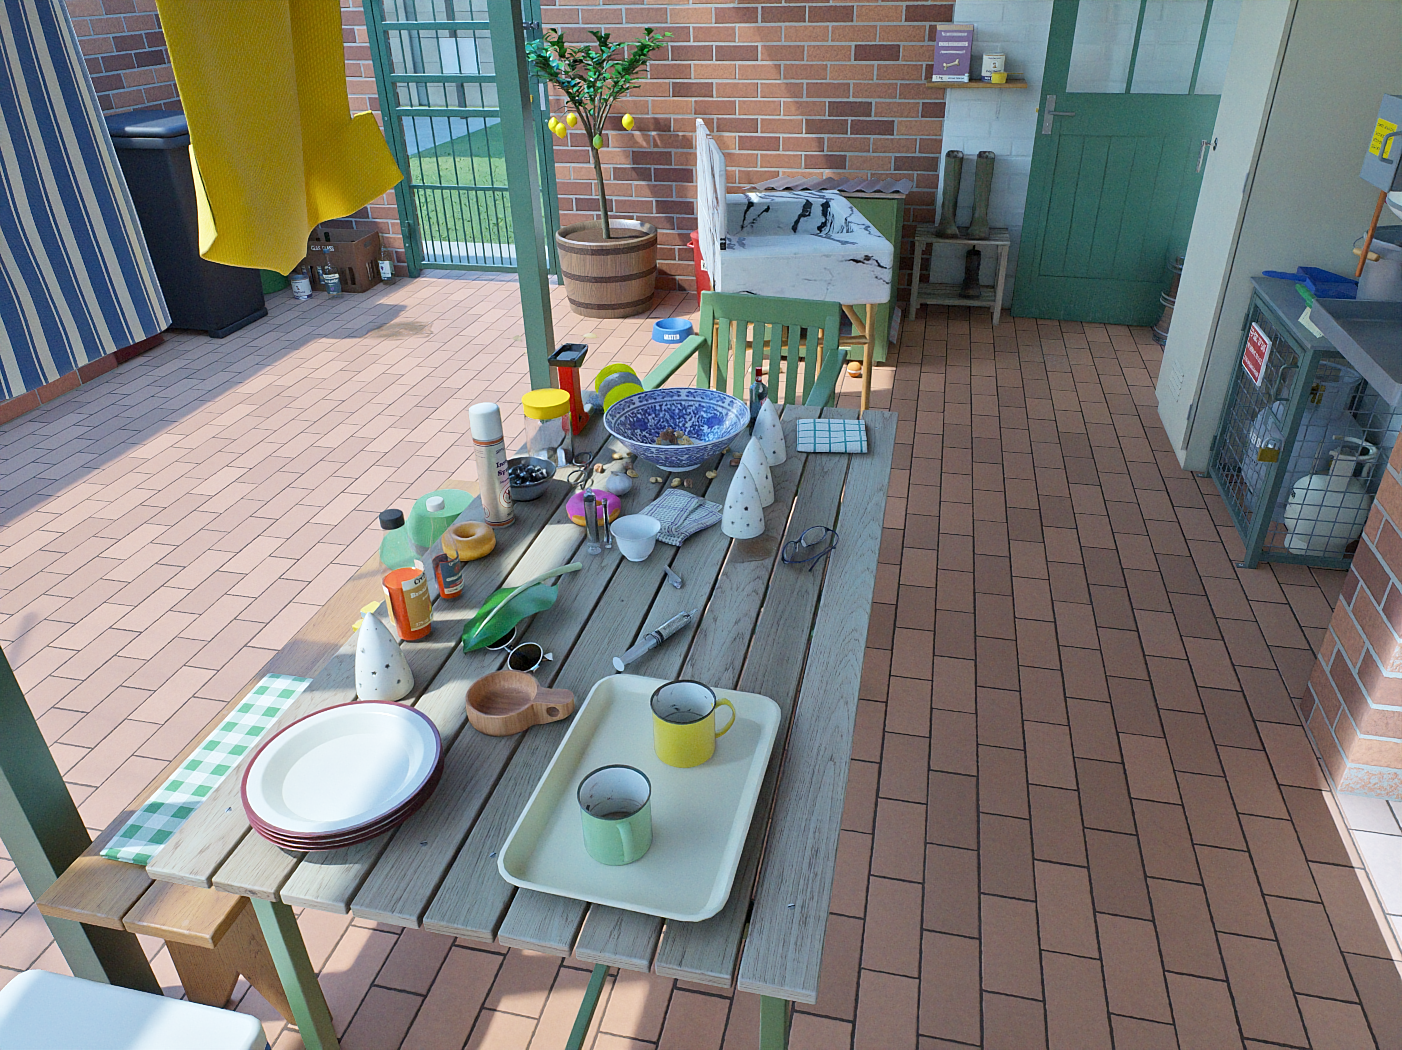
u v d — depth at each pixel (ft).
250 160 6.231
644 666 4.828
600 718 4.478
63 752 7.889
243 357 15.749
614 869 3.740
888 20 15.505
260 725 5.871
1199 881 6.614
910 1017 5.805
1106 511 10.976
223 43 5.918
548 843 3.855
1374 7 9.226
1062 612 9.320
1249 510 10.941
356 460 12.423
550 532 5.970
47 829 5.031
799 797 4.061
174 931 4.679
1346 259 10.314
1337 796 7.252
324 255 18.443
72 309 5.027
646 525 5.734
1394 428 10.055
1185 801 7.235
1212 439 11.371
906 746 7.785
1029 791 7.347
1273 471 9.453
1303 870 6.678
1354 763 7.123
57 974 4.826
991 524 10.770
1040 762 7.607
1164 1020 5.762
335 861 3.813
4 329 4.657
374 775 4.083
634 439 6.765
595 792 3.867
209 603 9.695
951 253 17.039
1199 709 8.104
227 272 16.418
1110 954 6.146
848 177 16.793
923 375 14.587
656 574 5.545
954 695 8.308
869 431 7.151
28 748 4.874
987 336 16.012
